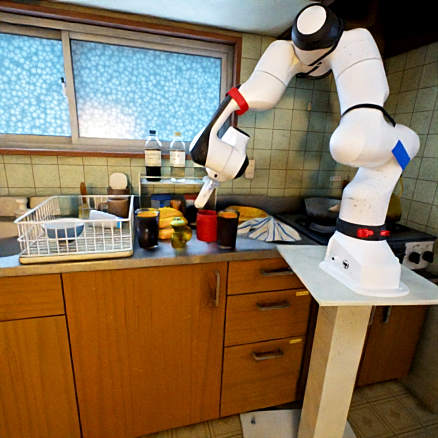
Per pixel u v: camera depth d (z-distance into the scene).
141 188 1.289
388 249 0.669
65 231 0.748
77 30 1.101
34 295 0.768
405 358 1.290
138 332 0.885
